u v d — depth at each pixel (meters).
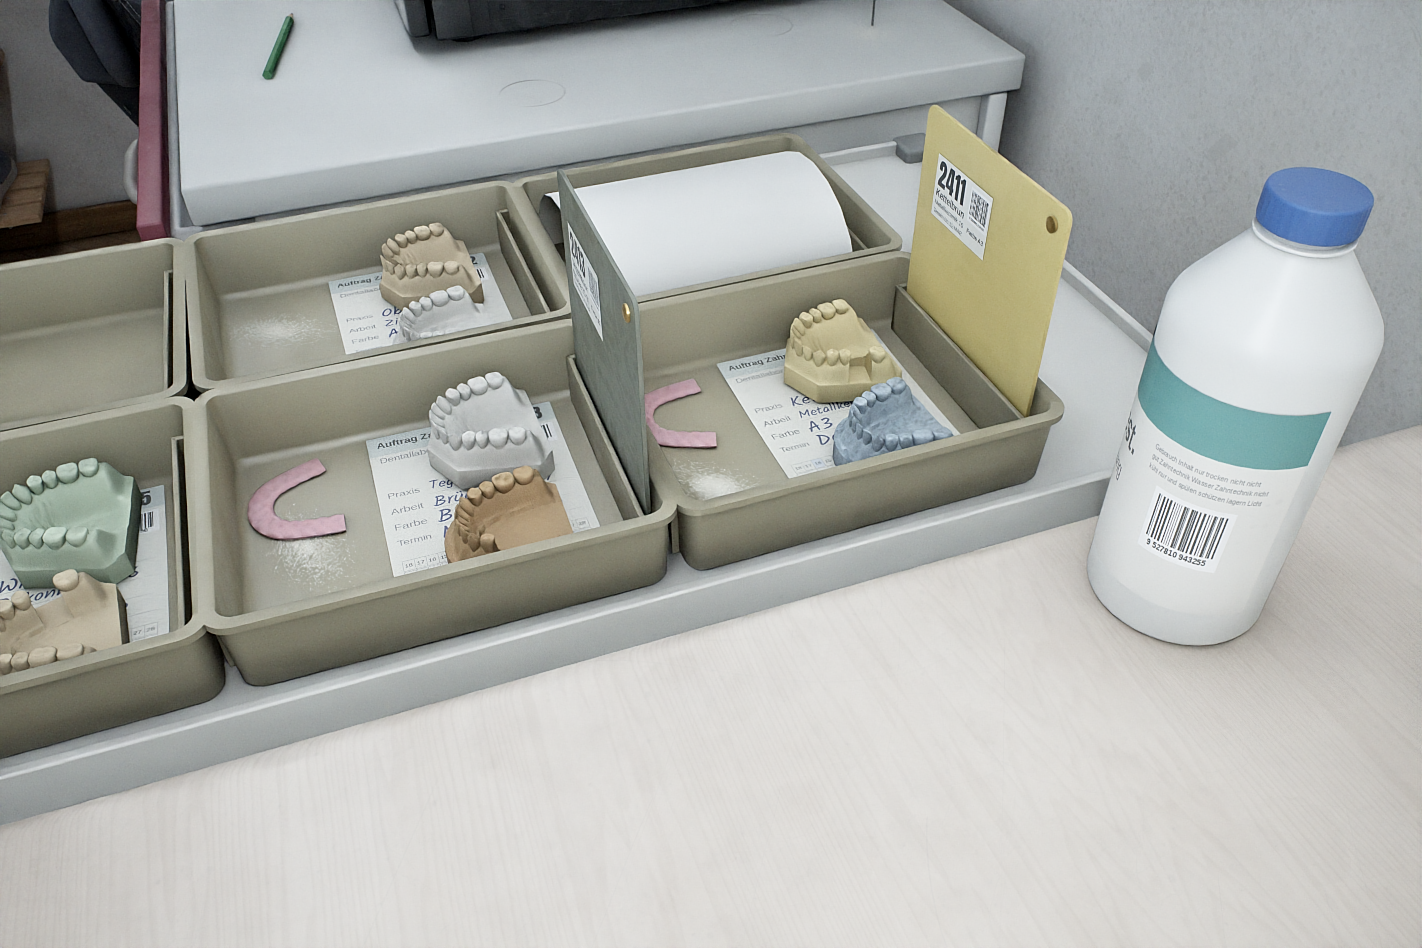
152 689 0.491
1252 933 0.375
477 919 0.381
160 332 0.725
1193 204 0.828
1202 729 0.436
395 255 0.747
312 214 0.745
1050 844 0.400
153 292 0.734
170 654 0.481
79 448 0.589
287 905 0.385
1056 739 0.433
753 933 0.376
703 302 0.669
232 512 0.582
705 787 0.418
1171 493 0.424
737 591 0.561
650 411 0.655
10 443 0.575
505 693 0.452
